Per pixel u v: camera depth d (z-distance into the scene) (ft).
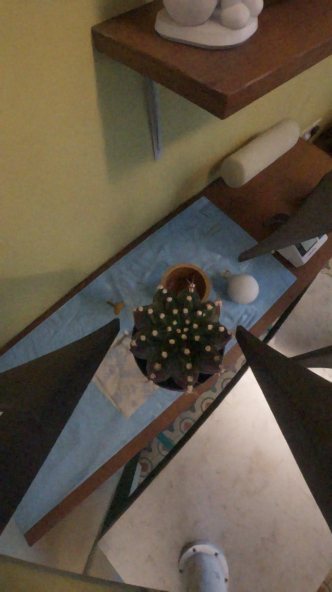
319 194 0.352
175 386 0.429
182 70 0.416
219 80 0.393
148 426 1.327
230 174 1.588
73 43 0.543
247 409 1.510
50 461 1.279
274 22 0.478
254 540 1.231
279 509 1.279
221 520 1.283
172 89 0.473
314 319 1.694
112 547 1.265
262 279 1.607
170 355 0.329
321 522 1.234
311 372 0.222
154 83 0.788
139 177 1.231
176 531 1.278
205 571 1.093
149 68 0.479
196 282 1.560
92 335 0.313
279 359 0.252
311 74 1.610
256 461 1.389
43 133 0.682
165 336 0.346
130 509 1.337
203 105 0.438
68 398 0.205
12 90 0.535
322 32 0.450
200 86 0.408
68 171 0.871
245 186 1.924
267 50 0.428
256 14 0.421
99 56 0.610
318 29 0.456
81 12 0.501
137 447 1.287
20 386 0.183
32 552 1.429
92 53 0.592
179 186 1.639
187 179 1.636
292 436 0.175
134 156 1.068
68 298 1.663
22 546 1.408
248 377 1.586
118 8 0.543
